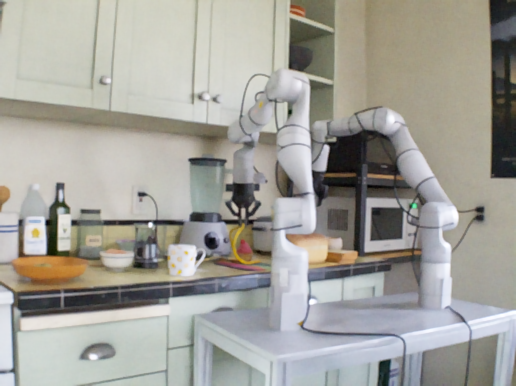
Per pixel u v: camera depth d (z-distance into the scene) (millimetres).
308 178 1355
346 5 2875
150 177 2093
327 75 2328
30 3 1437
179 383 1459
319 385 1861
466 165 2493
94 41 1576
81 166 1901
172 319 1443
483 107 2427
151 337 1399
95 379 1290
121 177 2009
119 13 1619
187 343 1476
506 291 2309
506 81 2332
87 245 1787
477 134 2451
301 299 1299
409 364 1844
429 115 2658
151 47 1709
